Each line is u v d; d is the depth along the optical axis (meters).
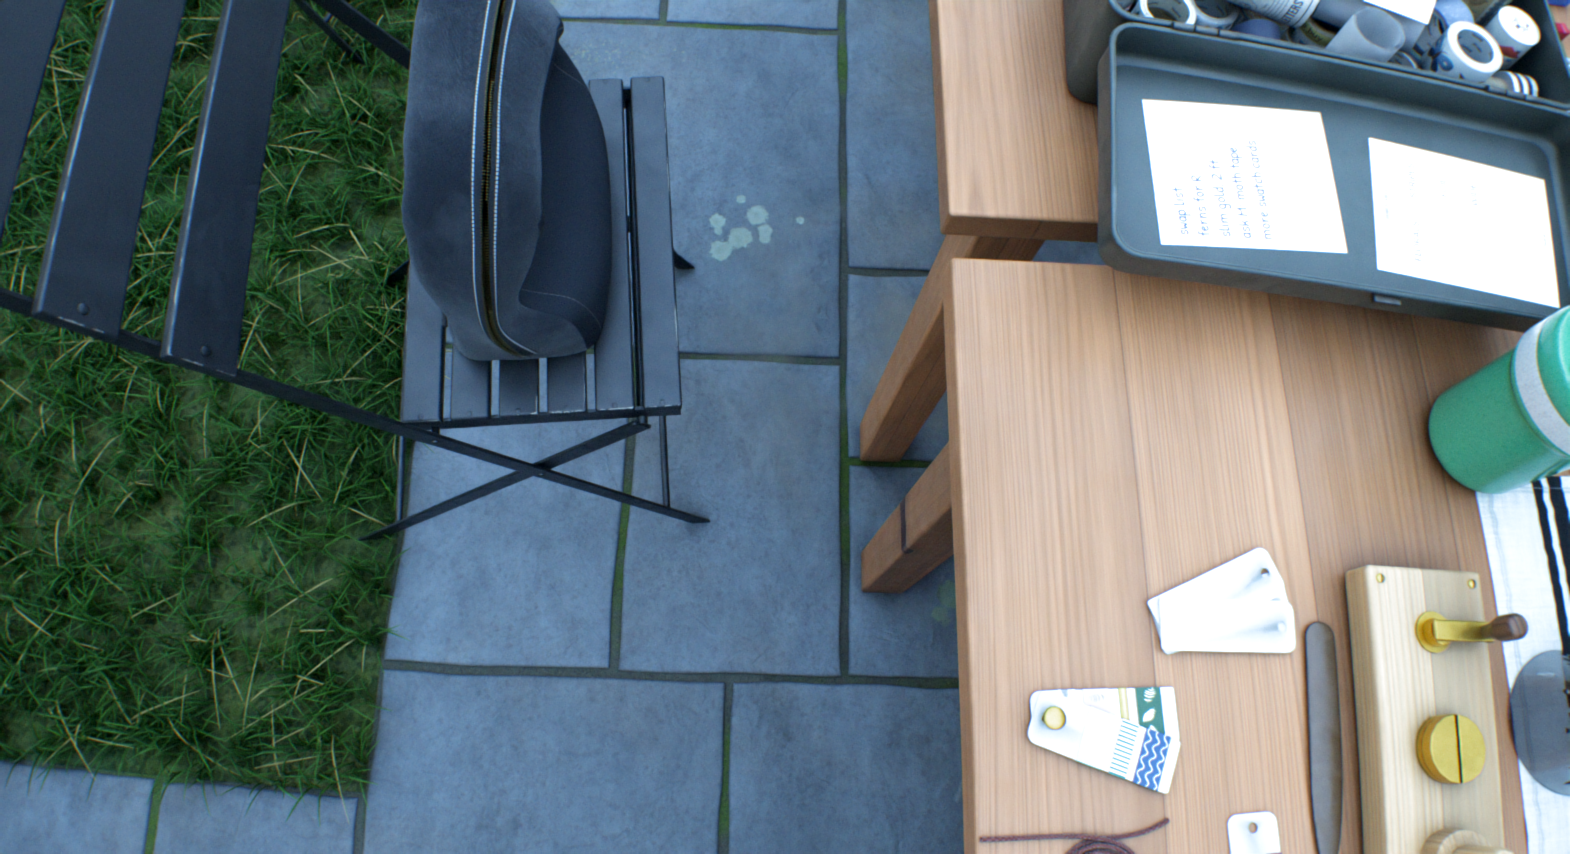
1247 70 0.569
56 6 0.566
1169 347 0.576
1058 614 0.519
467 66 0.641
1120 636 0.516
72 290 0.551
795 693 1.212
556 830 1.144
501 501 1.274
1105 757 0.491
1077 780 0.490
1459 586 0.507
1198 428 0.559
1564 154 0.566
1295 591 0.529
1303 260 0.545
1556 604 0.533
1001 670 0.507
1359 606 0.512
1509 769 0.500
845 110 1.516
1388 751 0.475
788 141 1.486
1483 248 0.554
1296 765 0.497
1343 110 0.573
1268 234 0.548
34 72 0.547
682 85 1.511
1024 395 0.561
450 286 0.681
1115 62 0.538
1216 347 0.578
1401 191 0.560
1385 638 0.495
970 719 0.501
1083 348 0.573
